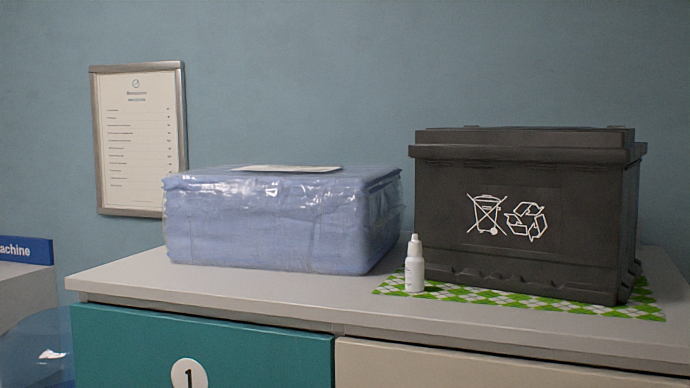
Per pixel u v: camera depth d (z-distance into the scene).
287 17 1.123
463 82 1.023
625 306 0.636
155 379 0.746
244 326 0.696
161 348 0.736
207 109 1.209
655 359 0.537
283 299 0.677
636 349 0.541
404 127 1.069
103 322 0.765
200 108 1.215
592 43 0.944
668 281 0.732
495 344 0.607
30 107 1.378
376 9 1.061
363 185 0.751
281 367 0.678
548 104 0.978
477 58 1.009
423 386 0.620
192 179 0.818
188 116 1.227
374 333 0.653
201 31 1.192
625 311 0.620
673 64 0.907
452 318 0.608
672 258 0.940
